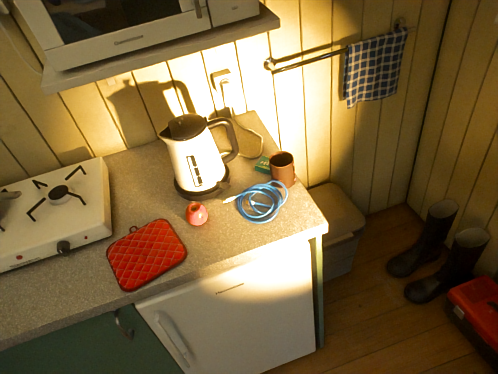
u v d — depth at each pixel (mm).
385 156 1838
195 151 1022
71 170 1208
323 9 1255
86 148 1326
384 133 1730
